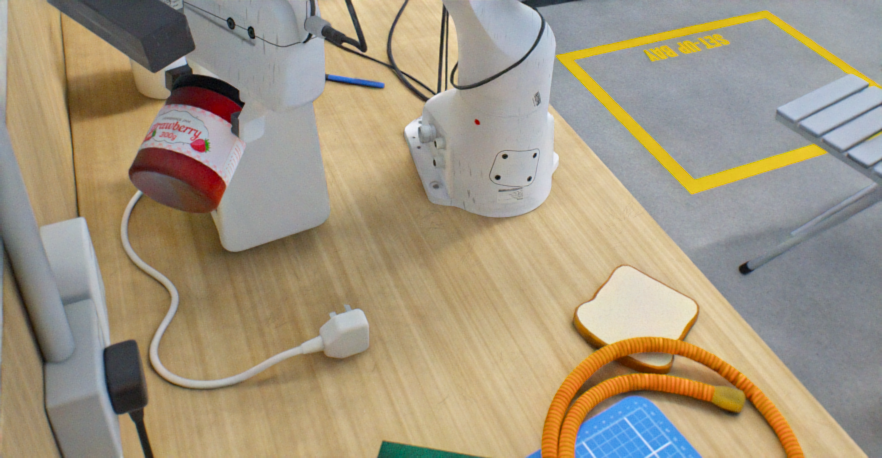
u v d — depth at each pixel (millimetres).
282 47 492
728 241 2243
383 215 990
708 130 2663
